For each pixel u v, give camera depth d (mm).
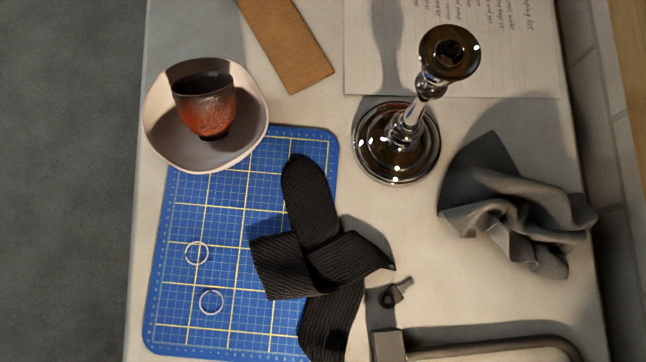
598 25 640
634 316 580
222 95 535
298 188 598
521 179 552
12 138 1391
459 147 620
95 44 1464
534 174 613
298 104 632
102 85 1432
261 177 606
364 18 662
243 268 579
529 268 585
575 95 698
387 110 613
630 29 202
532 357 561
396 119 546
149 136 553
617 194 607
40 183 1361
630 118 203
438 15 664
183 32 656
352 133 624
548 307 574
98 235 1328
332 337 554
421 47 383
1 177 1364
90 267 1307
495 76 643
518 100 636
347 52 649
